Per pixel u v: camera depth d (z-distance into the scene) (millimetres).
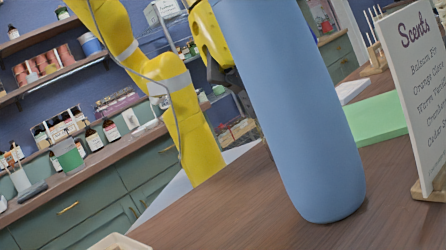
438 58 247
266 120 275
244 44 257
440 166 241
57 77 1773
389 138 386
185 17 2277
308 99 255
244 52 260
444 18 655
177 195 861
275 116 265
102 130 1916
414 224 227
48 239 1304
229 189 472
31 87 1652
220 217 400
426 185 228
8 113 1734
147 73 786
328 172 264
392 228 237
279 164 287
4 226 1155
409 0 3273
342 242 254
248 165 532
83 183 1432
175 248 369
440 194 227
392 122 403
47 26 1723
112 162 1466
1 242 1179
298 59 251
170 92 771
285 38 248
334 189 267
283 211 349
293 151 268
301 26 254
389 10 3551
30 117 1811
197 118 808
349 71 2741
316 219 285
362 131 424
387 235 233
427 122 231
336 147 263
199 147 807
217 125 2564
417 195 249
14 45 1639
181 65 806
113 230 1490
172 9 2016
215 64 454
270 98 262
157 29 2357
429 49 240
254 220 358
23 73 1734
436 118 239
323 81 260
